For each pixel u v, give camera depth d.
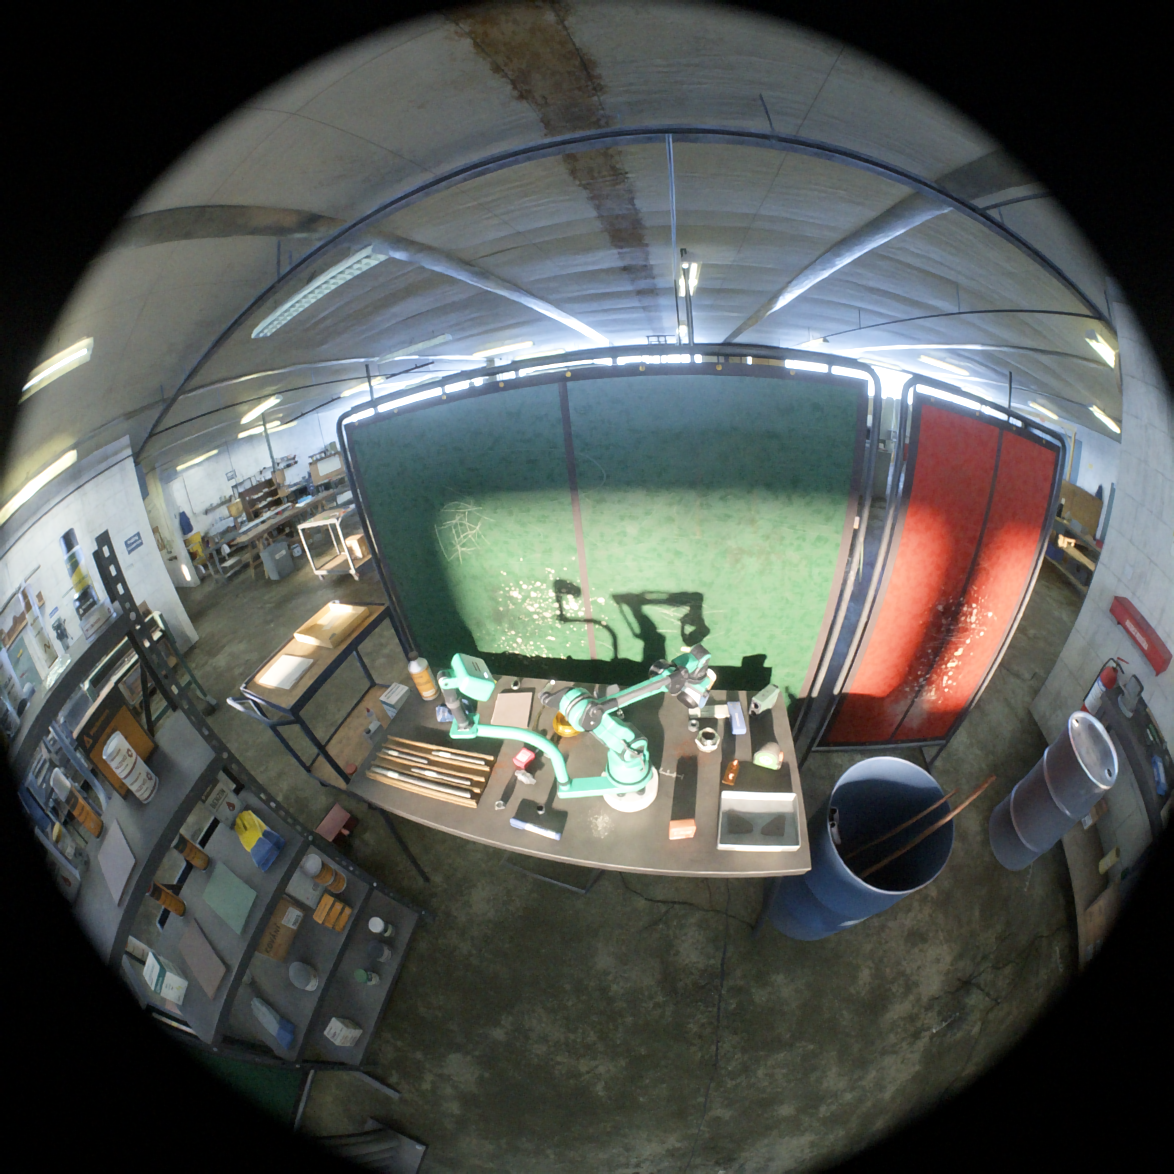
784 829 0.722
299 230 0.886
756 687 1.343
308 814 1.503
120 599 0.265
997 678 1.727
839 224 1.371
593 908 1.199
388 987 0.730
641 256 2.726
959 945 0.546
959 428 0.680
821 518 0.962
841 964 0.763
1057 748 0.641
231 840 0.575
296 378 4.397
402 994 0.783
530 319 5.376
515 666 1.522
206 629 3.505
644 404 0.906
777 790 0.823
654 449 0.968
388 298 2.691
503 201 1.406
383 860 1.347
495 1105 0.385
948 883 0.839
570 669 1.468
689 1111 0.352
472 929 1.105
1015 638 1.993
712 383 0.839
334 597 3.812
